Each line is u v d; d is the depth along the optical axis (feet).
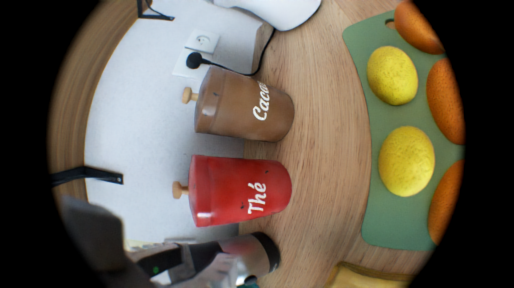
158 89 0.672
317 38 0.472
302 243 0.435
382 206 0.206
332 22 0.373
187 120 0.800
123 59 0.458
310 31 0.506
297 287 0.343
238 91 0.435
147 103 0.632
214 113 0.425
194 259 0.345
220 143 0.931
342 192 0.356
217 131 0.492
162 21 0.583
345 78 0.374
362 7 0.199
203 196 0.344
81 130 0.257
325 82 0.456
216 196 0.368
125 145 0.539
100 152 0.405
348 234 0.285
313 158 0.489
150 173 0.637
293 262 0.435
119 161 0.504
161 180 0.677
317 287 0.265
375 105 0.263
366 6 0.178
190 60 0.696
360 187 0.303
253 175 0.478
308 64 0.535
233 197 0.397
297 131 0.580
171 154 0.732
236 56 1.018
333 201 0.378
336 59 0.398
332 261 0.286
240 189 0.420
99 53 0.222
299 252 0.430
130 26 0.388
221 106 0.416
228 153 0.962
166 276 0.498
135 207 0.532
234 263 0.203
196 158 0.424
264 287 0.527
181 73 0.731
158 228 0.603
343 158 0.377
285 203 0.536
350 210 0.312
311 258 0.368
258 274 0.399
